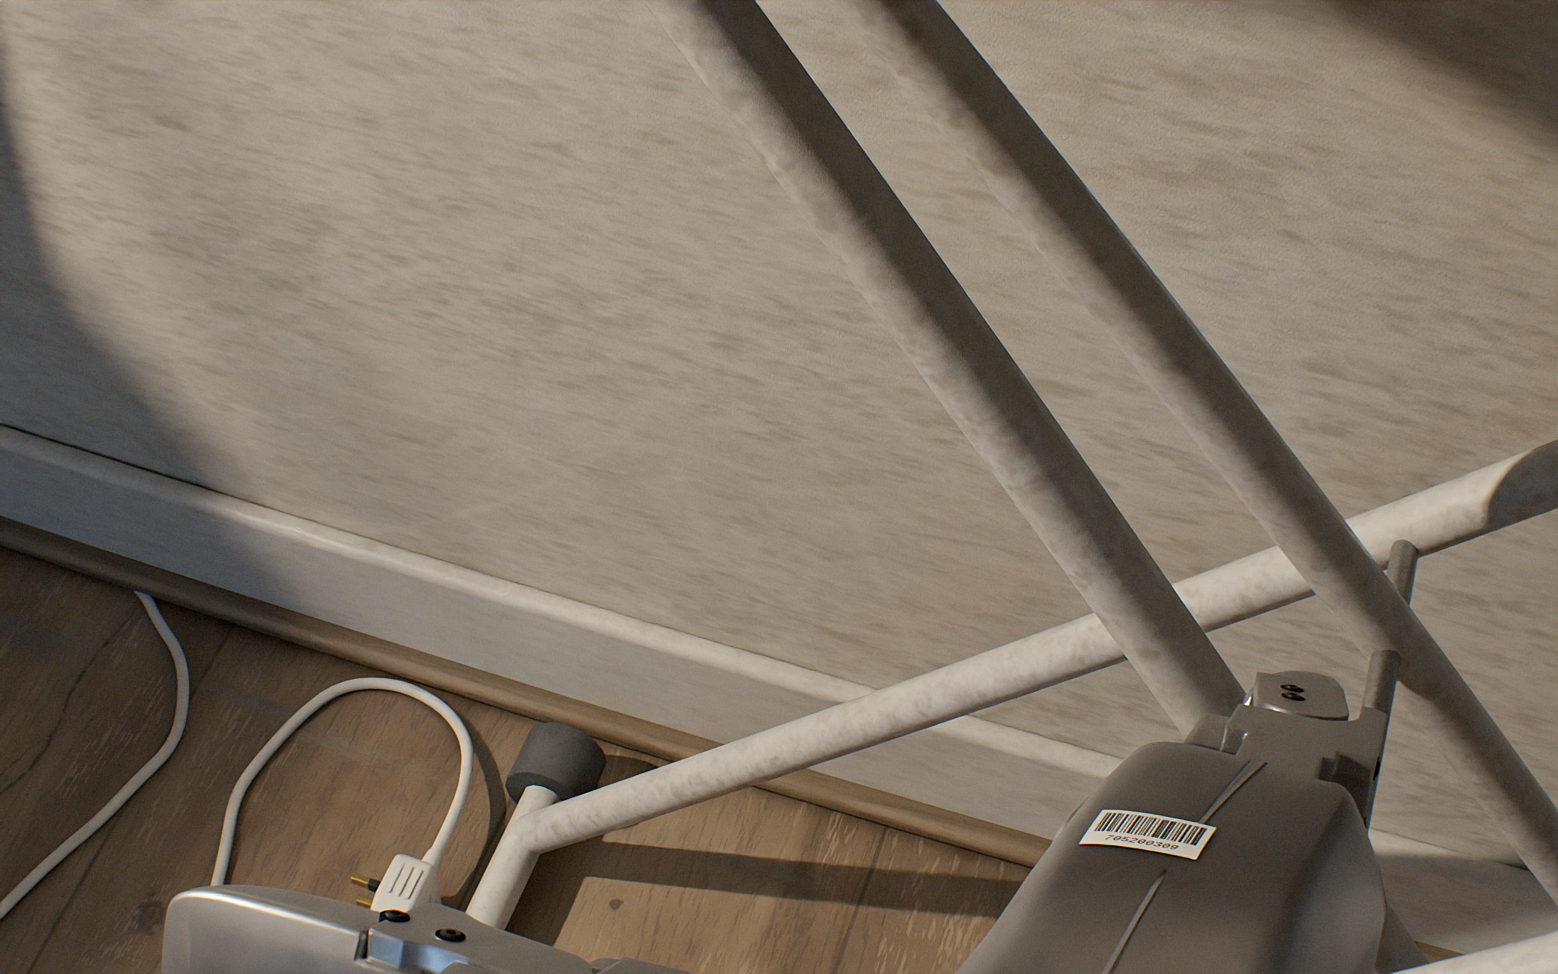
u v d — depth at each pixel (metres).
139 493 1.173
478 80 0.898
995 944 0.230
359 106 0.930
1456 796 1.033
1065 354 0.907
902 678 1.101
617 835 1.139
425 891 1.059
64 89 0.979
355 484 1.128
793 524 1.041
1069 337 0.900
